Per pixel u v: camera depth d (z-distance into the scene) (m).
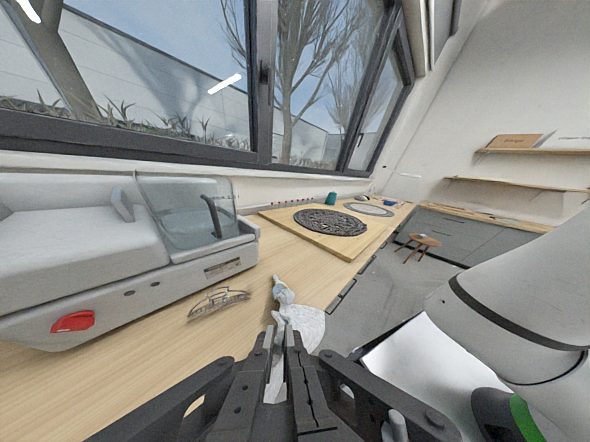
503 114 1.523
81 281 0.150
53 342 0.162
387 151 1.704
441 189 2.053
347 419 0.062
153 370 0.179
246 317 0.253
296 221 0.646
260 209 0.790
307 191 1.004
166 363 0.187
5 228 0.161
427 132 1.941
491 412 0.230
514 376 0.182
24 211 0.205
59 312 0.151
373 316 1.050
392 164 2.127
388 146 1.680
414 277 1.531
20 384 0.158
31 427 0.135
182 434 0.056
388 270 1.591
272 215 0.701
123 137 0.384
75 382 0.163
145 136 0.409
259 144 0.648
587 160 1.328
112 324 0.196
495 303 0.187
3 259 0.123
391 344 0.329
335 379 0.073
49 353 0.182
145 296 0.207
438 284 1.471
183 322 0.234
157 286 0.211
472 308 0.206
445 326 0.241
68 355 0.183
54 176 0.214
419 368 0.293
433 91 1.658
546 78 1.317
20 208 0.202
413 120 1.722
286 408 0.053
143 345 0.201
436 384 0.273
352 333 0.921
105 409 0.149
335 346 0.841
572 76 1.244
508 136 1.440
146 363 0.185
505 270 0.187
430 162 2.027
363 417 0.058
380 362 0.294
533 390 0.168
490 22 1.393
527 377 0.174
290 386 0.062
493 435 0.221
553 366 0.165
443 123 1.819
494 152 1.620
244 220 0.321
